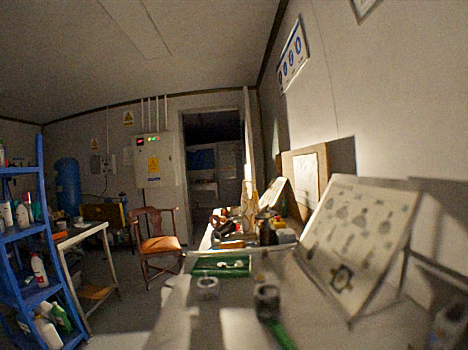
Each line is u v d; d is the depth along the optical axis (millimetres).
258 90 3130
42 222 920
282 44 1540
